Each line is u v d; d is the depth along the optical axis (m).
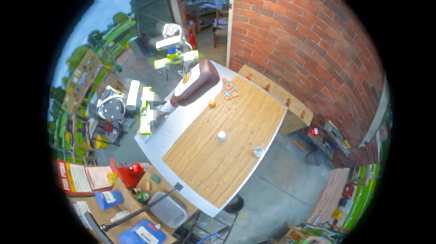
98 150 1.388
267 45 0.790
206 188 0.638
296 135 1.538
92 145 1.410
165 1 0.650
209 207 0.582
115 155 1.406
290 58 0.733
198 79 0.227
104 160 1.325
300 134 1.442
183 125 0.816
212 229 1.035
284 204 1.147
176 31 0.248
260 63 1.038
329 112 0.747
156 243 0.182
